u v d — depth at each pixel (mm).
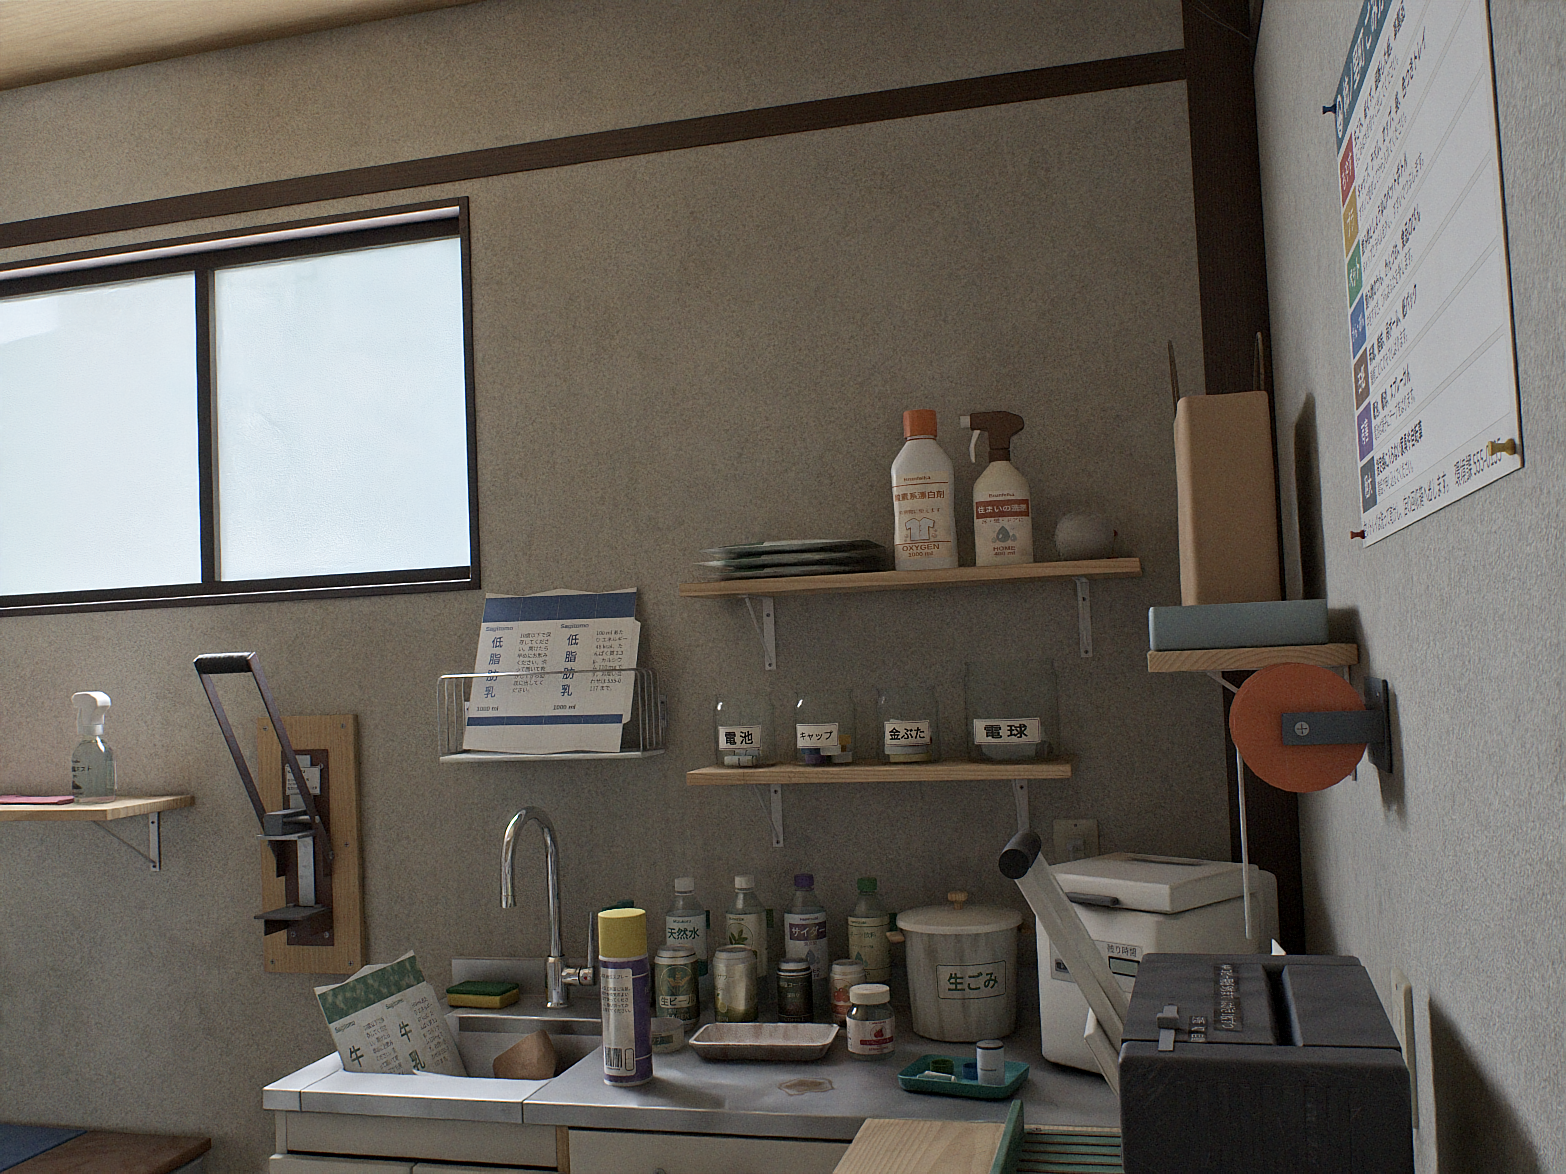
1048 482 2236
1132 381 2207
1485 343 782
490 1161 1863
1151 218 2207
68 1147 2519
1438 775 999
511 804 2457
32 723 2725
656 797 2389
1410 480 1036
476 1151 1868
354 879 2511
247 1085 2577
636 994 1889
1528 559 724
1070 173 2242
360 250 2648
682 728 2380
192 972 2614
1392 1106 830
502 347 2489
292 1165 1917
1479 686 853
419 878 2499
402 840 2510
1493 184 742
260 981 2576
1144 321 2205
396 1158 1962
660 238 2418
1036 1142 1561
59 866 2699
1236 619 1410
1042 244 2250
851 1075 1886
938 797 2265
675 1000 2141
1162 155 2206
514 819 2227
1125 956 1786
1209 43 2187
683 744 2379
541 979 2417
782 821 2326
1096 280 2226
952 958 2019
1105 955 1810
